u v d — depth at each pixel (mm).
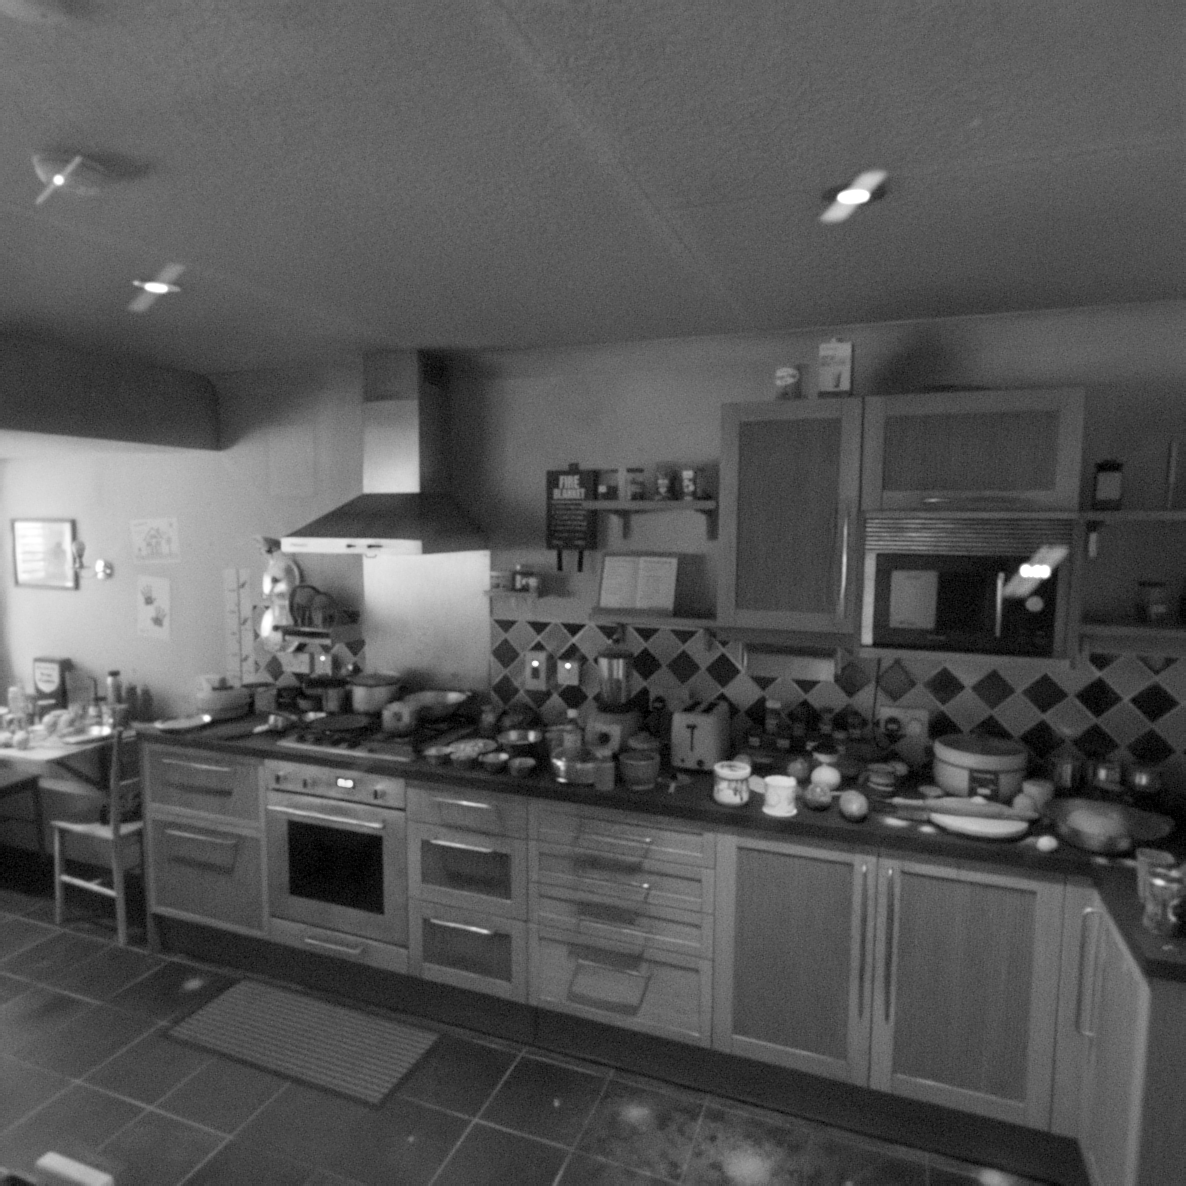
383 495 3005
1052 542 2133
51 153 1357
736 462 2446
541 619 3083
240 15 985
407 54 1065
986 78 1114
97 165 1401
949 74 1105
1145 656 2381
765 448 2416
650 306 2321
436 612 3246
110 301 2305
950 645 2207
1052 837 2084
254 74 1116
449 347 2898
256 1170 2114
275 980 2980
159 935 3179
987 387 2281
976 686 2553
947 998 2096
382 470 3017
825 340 2609
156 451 3594
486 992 2605
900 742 2650
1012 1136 2120
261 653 3596
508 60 1078
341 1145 2200
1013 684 2515
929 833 2106
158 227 1711
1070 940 1976
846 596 2364
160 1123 2275
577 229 1706
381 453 3013
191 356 3092
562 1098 2383
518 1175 2103
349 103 1193
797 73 1105
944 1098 2116
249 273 2031
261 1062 2523
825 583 2386
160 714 3864
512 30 1011
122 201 1570
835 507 2359
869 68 1091
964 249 1816
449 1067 2515
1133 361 2337
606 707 2766
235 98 1180
